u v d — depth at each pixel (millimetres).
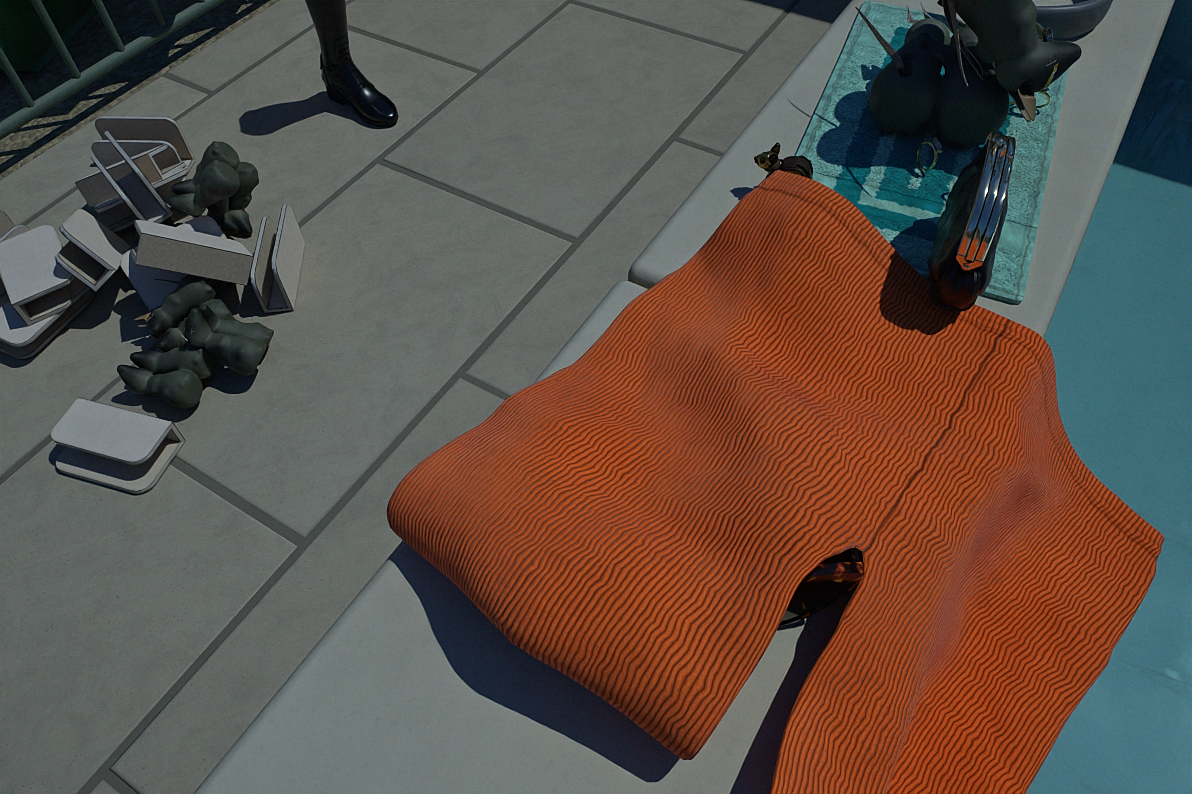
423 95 1589
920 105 597
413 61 1660
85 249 1179
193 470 1100
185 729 899
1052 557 516
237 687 925
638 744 379
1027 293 537
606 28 1712
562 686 396
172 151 1423
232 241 1263
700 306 528
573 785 370
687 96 1562
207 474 1094
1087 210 584
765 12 1731
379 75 1633
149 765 878
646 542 385
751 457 415
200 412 1154
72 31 1761
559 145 1484
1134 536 525
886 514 411
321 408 1152
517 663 403
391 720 389
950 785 443
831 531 378
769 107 663
